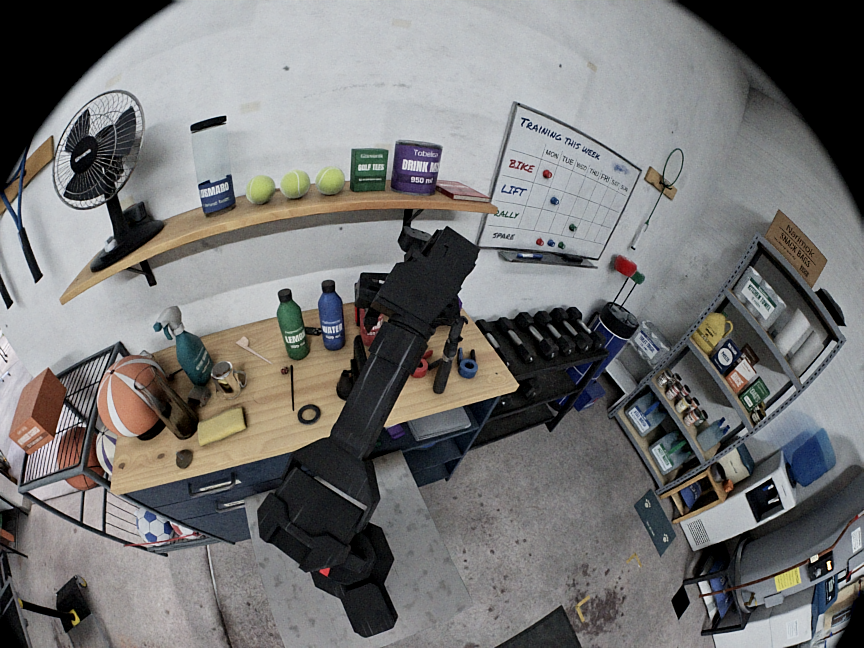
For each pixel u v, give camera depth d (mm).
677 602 1153
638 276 1210
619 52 259
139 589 801
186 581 943
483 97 463
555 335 1199
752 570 760
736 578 849
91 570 694
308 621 493
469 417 1059
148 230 332
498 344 1087
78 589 518
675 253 1347
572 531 1449
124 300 491
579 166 700
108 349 531
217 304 696
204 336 745
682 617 1080
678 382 1522
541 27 238
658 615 1115
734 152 530
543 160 664
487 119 527
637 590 1231
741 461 1091
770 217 554
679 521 1463
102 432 518
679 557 1361
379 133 499
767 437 987
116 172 191
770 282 759
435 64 357
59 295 300
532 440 1788
